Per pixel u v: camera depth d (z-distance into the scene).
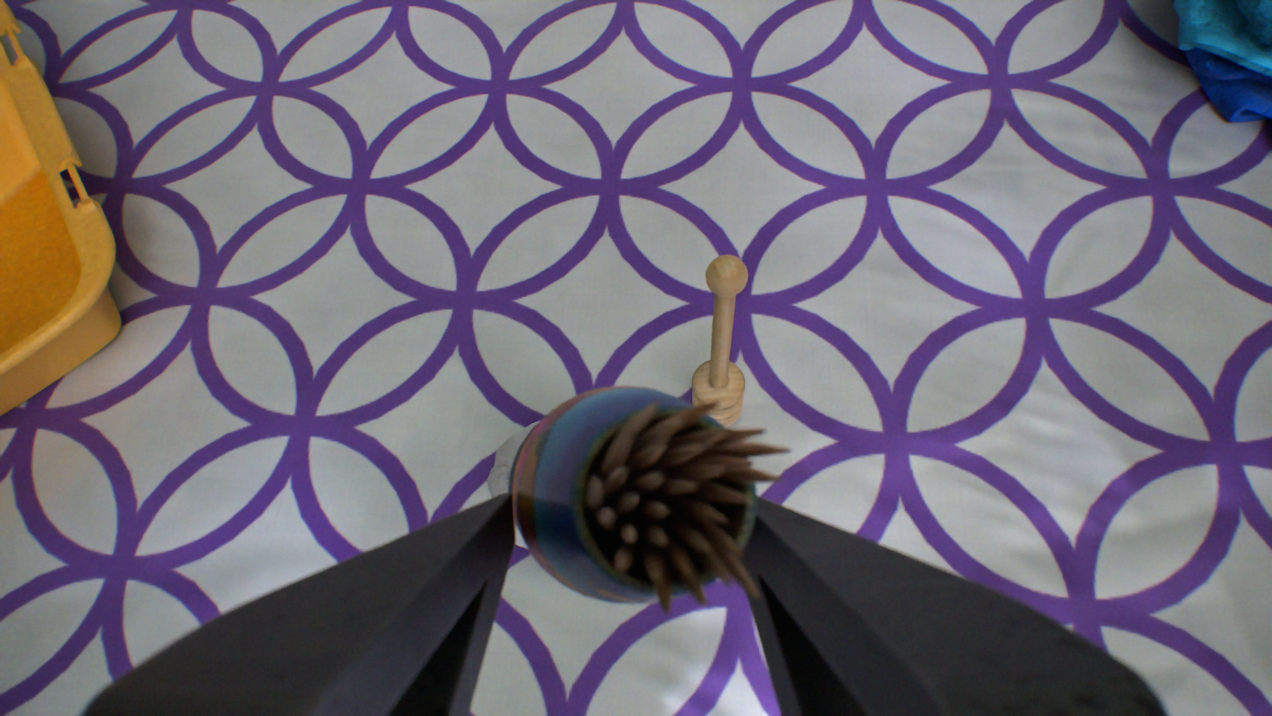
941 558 0.301
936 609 0.087
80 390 0.356
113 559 0.324
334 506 0.326
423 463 0.331
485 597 0.125
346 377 0.349
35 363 0.334
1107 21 0.398
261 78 0.424
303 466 0.334
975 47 0.397
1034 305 0.339
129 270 0.380
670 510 0.121
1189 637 0.284
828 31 0.408
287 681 0.072
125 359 0.361
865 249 0.356
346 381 0.349
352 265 0.372
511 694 0.292
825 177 0.373
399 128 0.403
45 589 0.321
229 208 0.391
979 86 0.387
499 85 0.410
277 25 0.439
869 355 0.336
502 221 0.376
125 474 0.339
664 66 0.407
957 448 0.317
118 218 0.393
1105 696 0.069
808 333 0.342
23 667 0.309
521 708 0.290
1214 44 0.343
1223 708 0.274
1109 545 0.298
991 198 0.362
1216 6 0.348
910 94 0.389
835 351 0.337
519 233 0.373
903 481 0.313
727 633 0.295
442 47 0.424
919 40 0.402
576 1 0.430
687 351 0.342
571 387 0.340
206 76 0.427
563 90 0.406
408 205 0.384
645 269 0.360
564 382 0.341
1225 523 0.298
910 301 0.344
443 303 0.361
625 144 0.389
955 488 0.311
